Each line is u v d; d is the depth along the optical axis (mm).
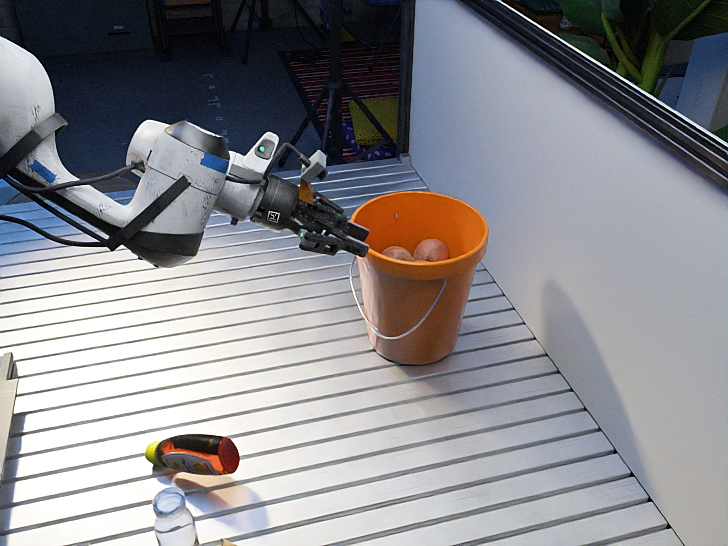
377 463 1219
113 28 4905
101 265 1697
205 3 5106
